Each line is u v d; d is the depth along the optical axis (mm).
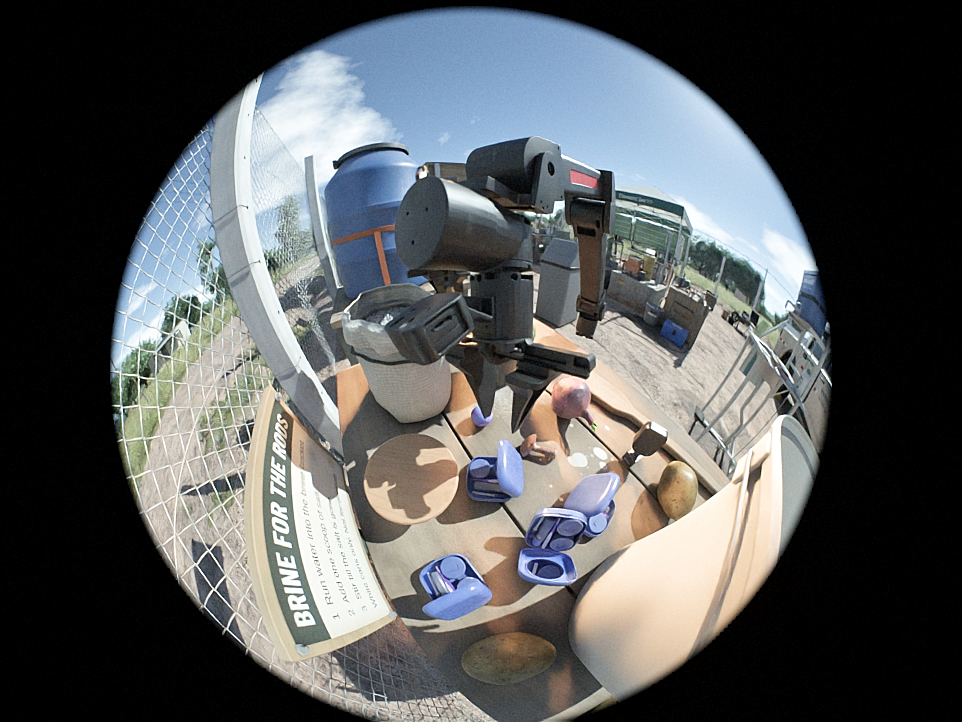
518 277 147
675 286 1822
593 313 468
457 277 409
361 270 746
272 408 132
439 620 118
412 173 584
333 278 1958
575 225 283
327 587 69
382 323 334
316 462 178
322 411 722
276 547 56
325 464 198
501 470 207
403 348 126
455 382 425
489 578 165
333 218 589
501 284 148
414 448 244
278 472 104
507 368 370
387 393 295
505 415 358
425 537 208
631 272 2285
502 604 135
